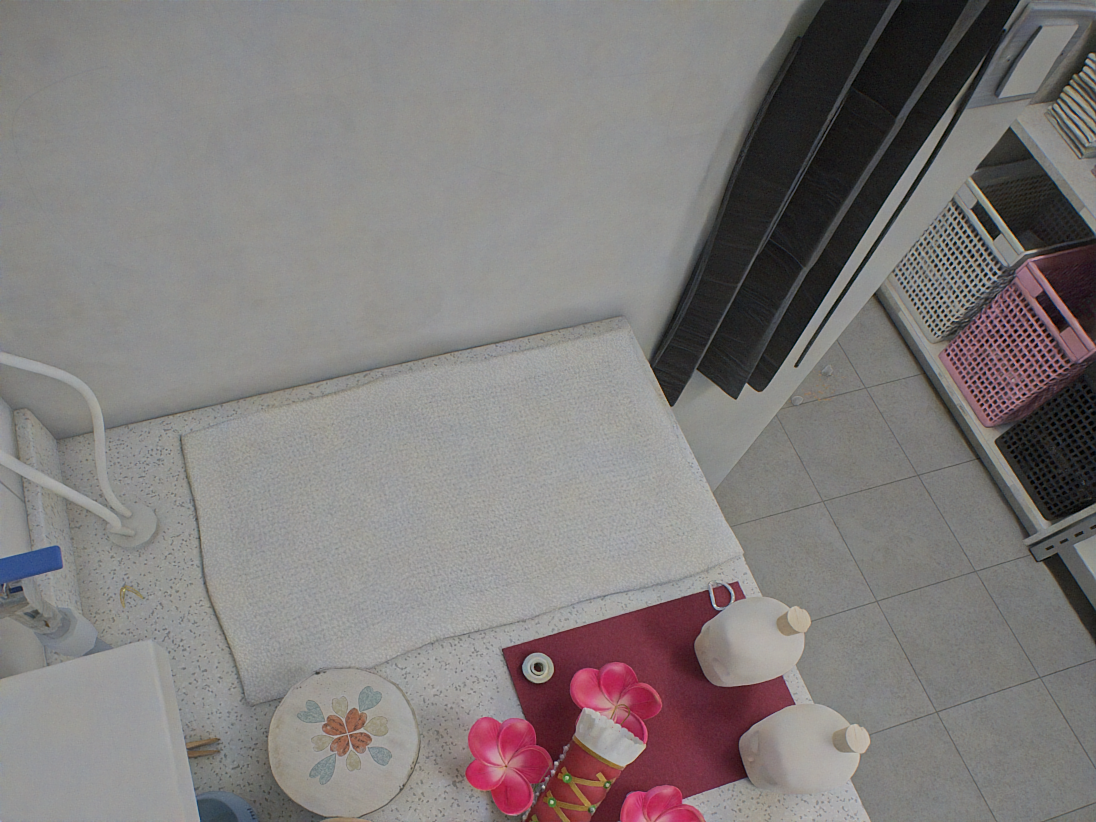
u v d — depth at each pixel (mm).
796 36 501
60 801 254
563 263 640
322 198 504
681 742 581
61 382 588
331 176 490
